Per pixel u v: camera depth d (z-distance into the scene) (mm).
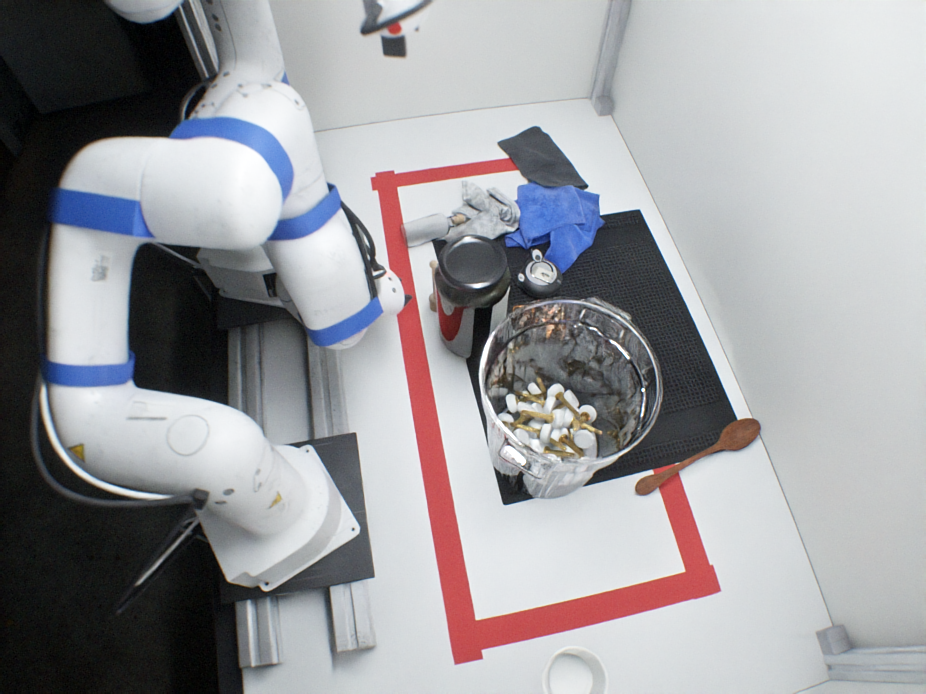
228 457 409
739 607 650
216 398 776
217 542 566
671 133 846
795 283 630
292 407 768
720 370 801
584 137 1022
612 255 891
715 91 708
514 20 901
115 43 1941
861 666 557
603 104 1028
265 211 398
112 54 1977
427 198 946
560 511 707
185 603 1320
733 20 634
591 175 976
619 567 674
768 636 634
